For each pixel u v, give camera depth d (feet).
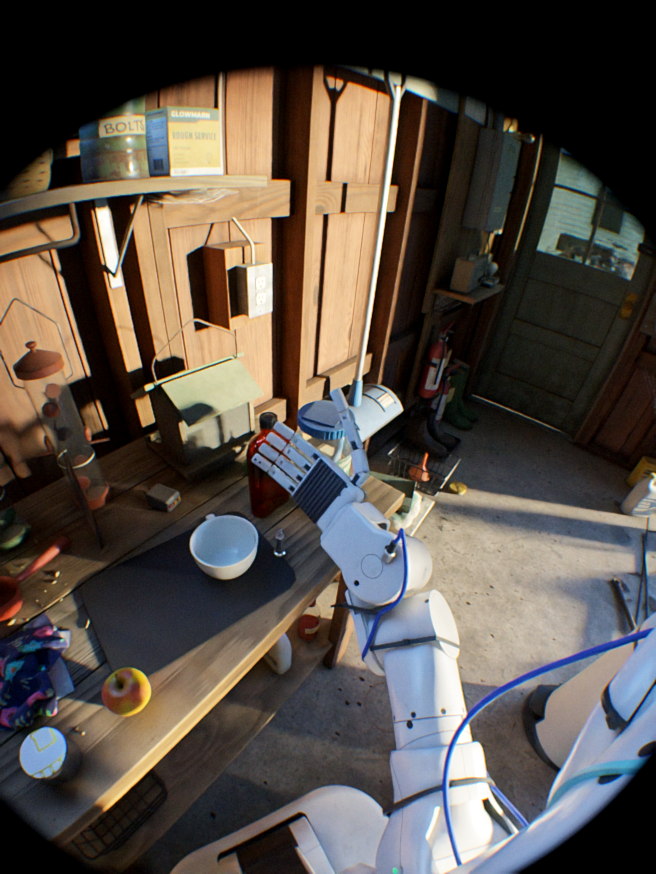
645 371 6.684
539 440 8.212
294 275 3.647
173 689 1.637
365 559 1.352
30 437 2.587
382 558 1.297
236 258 2.894
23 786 1.263
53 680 1.590
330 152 3.371
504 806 3.316
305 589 2.060
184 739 3.174
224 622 1.886
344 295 4.721
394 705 1.222
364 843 2.250
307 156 2.886
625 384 7.068
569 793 0.311
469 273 5.455
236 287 3.041
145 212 2.178
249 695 3.501
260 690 3.542
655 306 5.739
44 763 1.229
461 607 5.043
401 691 1.213
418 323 6.878
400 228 4.532
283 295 3.867
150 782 2.893
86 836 2.503
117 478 2.645
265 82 2.440
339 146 3.394
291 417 4.788
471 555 5.714
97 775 1.350
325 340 4.877
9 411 2.384
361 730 3.882
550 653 4.562
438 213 5.513
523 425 8.642
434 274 5.640
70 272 2.263
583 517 6.446
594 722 0.484
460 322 8.355
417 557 1.382
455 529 6.098
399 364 7.082
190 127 1.738
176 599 1.965
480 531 6.090
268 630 1.876
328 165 3.437
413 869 0.841
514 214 6.584
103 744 1.440
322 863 2.003
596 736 0.471
